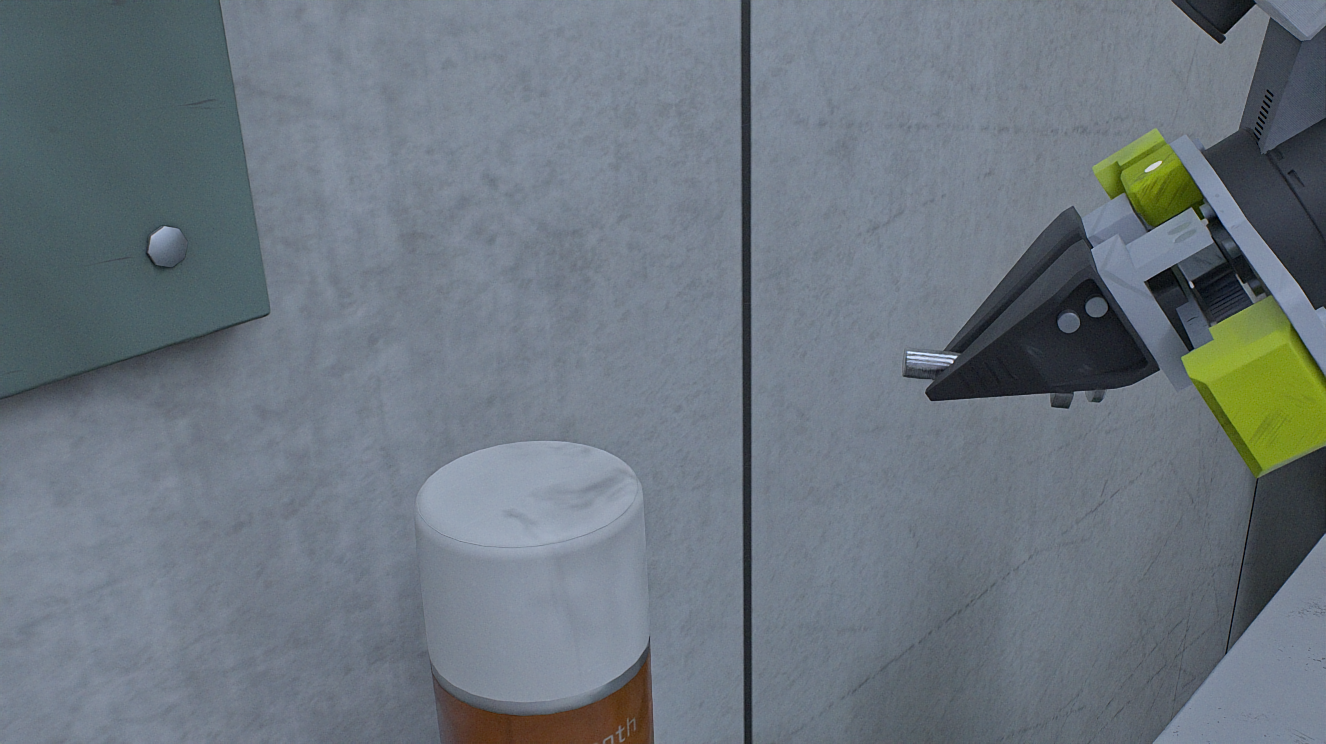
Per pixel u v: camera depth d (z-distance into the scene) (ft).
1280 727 1.737
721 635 2.146
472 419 1.575
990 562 2.976
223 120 1.160
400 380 1.471
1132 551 3.807
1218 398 0.876
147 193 1.122
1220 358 0.875
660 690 2.045
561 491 1.091
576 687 1.074
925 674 2.847
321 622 1.470
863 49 2.037
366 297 1.405
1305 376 0.856
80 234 1.085
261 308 1.239
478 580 1.030
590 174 1.628
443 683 1.116
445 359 1.517
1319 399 0.860
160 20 1.092
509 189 1.528
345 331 1.394
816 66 1.949
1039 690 3.470
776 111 1.899
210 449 1.301
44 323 1.080
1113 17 2.747
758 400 2.055
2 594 1.171
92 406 1.193
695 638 2.086
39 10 1.015
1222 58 3.341
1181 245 1.012
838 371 2.226
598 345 1.722
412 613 1.579
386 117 1.366
